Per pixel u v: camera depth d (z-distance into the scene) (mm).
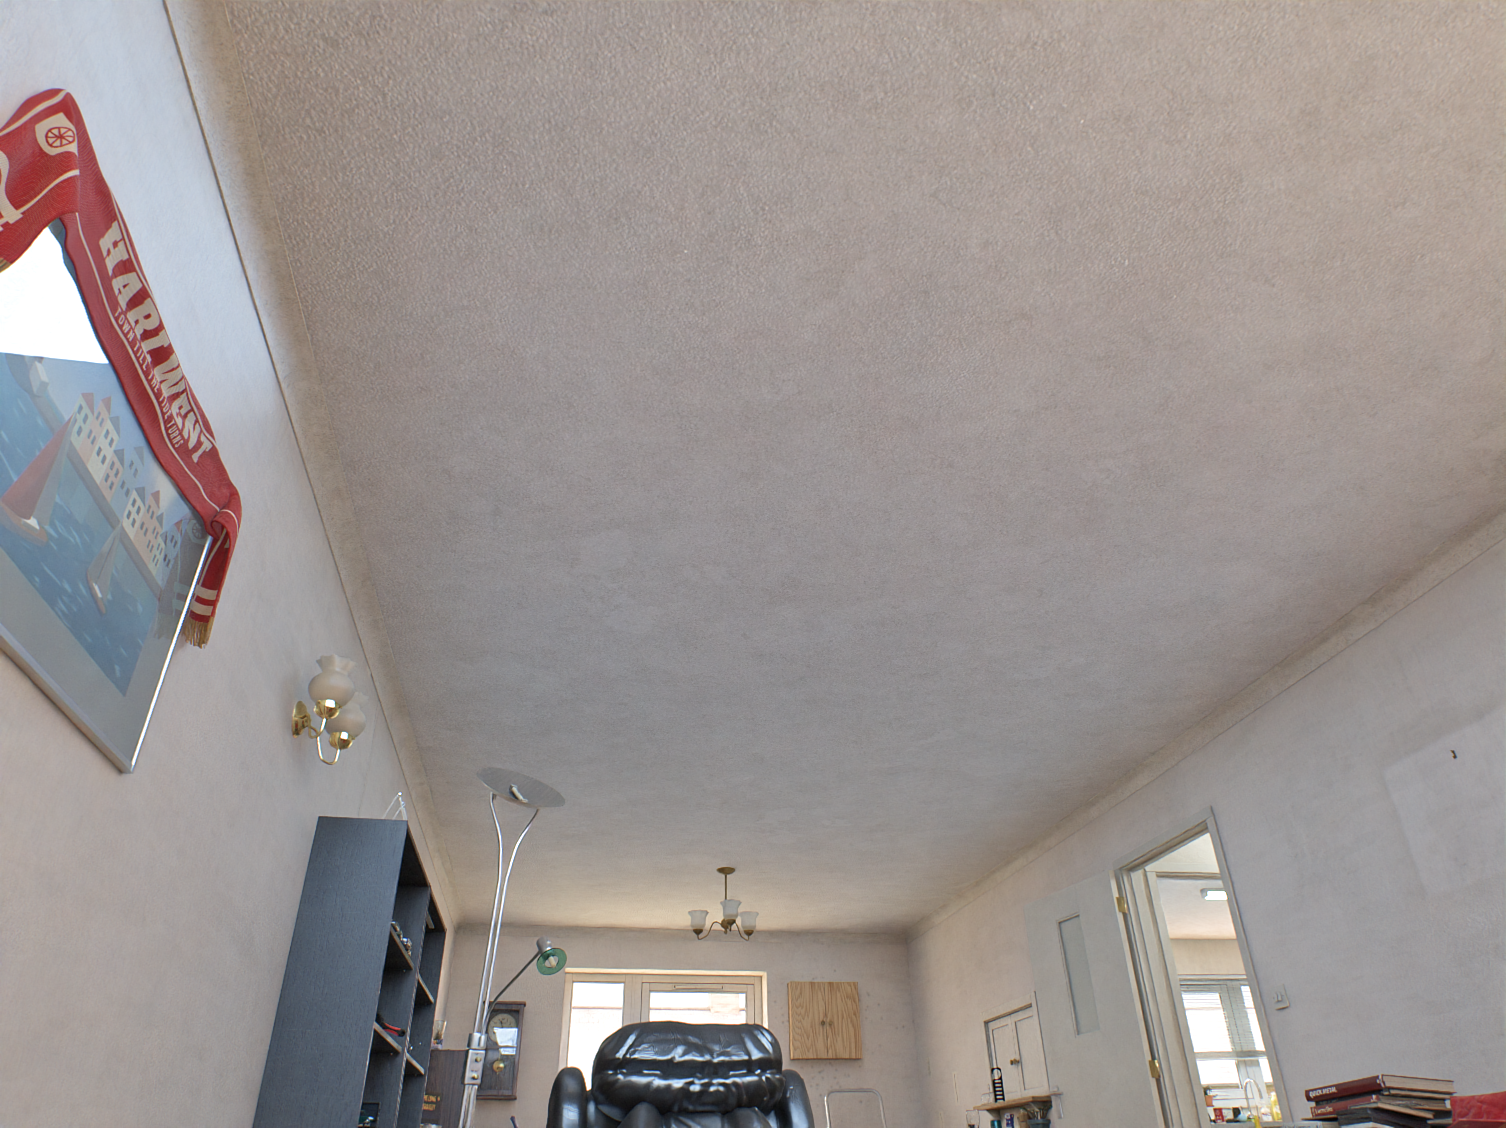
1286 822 3933
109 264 1469
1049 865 5868
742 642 3715
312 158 1941
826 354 2440
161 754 1880
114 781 1690
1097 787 5178
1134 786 5032
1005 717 4365
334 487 2833
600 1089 3283
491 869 6276
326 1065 2747
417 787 4916
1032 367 2491
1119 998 4822
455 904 6979
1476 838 3072
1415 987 3242
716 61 1793
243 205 1995
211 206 1886
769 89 1842
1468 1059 3014
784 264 2198
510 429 2655
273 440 2384
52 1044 1532
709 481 2868
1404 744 3390
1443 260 2209
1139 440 2744
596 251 2157
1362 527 3135
